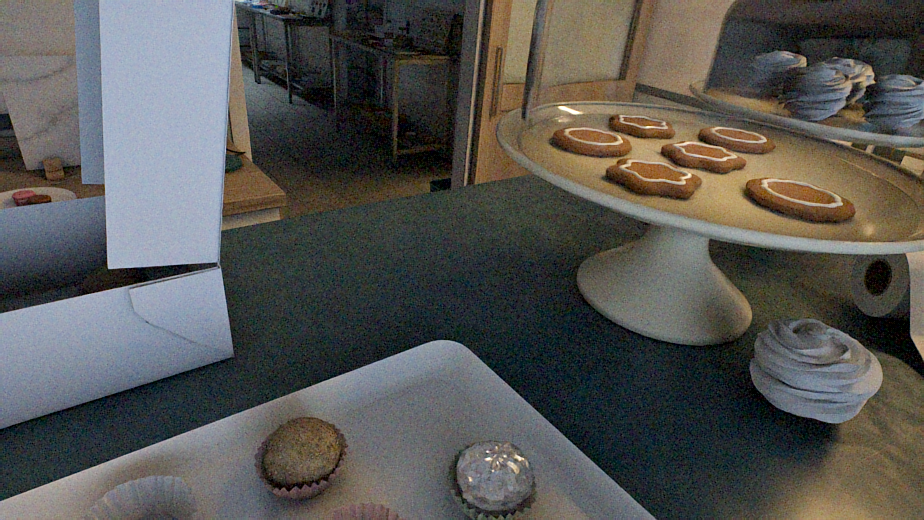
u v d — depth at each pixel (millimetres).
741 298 385
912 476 268
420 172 4442
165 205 247
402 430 262
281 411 256
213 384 282
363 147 4903
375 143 5045
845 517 243
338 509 222
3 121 1543
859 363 274
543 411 286
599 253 430
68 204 325
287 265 396
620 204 252
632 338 353
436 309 362
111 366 262
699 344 350
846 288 444
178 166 243
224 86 240
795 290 433
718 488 251
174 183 245
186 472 230
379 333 333
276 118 5504
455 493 216
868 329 389
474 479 213
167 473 228
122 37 211
